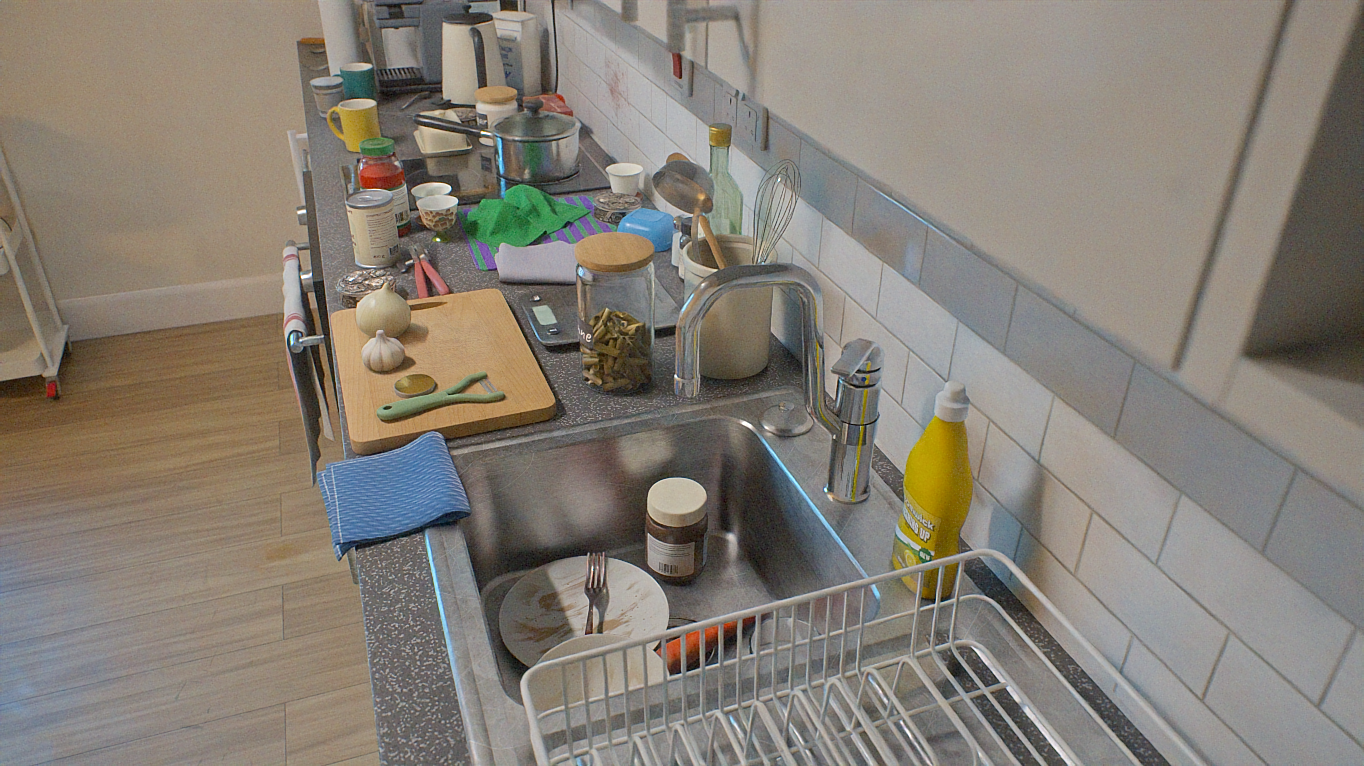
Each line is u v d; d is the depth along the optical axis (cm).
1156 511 77.8
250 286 335.0
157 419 284.5
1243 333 29.0
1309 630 66.3
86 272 316.7
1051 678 87.7
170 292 327.3
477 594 96.5
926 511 91.6
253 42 301.0
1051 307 85.6
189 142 308.5
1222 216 29.1
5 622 215.2
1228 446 70.2
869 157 47.4
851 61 47.5
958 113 40.2
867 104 46.8
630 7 65.9
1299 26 25.7
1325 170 26.6
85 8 282.1
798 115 53.8
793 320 137.1
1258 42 26.9
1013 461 94.5
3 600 221.0
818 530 107.9
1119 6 31.3
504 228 171.7
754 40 57.5
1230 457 70.2
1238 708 73.3
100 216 310.1
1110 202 33.1
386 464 113.0
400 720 83.5
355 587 225.7
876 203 110.7
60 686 200.1
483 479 116.5
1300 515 65.5
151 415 286.2
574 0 219.9
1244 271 28.6
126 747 187.6
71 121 294.7
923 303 104.9
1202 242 29.8
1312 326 29.8
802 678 88.4
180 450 271.4
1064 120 34.5
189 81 300.2
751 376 133.1
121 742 188.6
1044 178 36.0
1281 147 26.8
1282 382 28.1
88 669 204.0
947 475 89.2
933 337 104.1
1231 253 28.9
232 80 304.1
